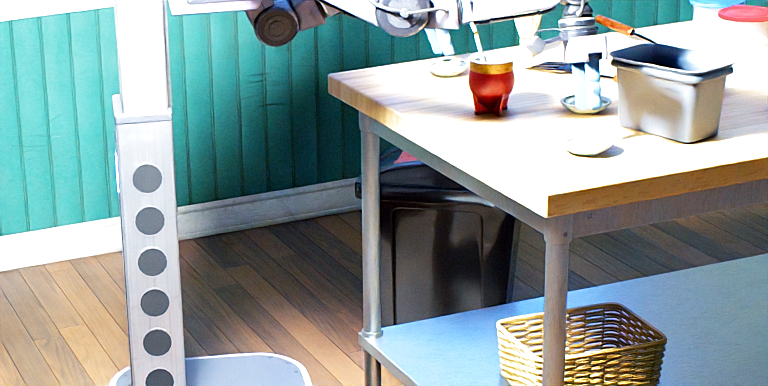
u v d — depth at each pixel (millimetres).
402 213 3982
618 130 2899
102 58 4682
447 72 3301
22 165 4710
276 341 4169
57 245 4819
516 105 3095
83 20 4629
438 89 3242
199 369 3439
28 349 4227
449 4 2758
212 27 4755
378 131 3344
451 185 3900
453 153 2900
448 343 3502
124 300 4504
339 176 5039
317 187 5026
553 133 2908
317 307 4364
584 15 2745
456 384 3308
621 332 3496
